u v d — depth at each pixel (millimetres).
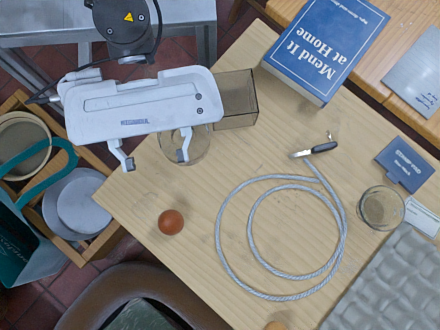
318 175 697
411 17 741
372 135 719
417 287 665
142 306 1244
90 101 505
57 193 1215
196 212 691
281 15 741
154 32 752
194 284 669
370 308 649
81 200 1225
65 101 502
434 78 712
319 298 667
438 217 691
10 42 748
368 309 641
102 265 1372
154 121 509
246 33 754
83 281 1362
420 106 702
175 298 1203
